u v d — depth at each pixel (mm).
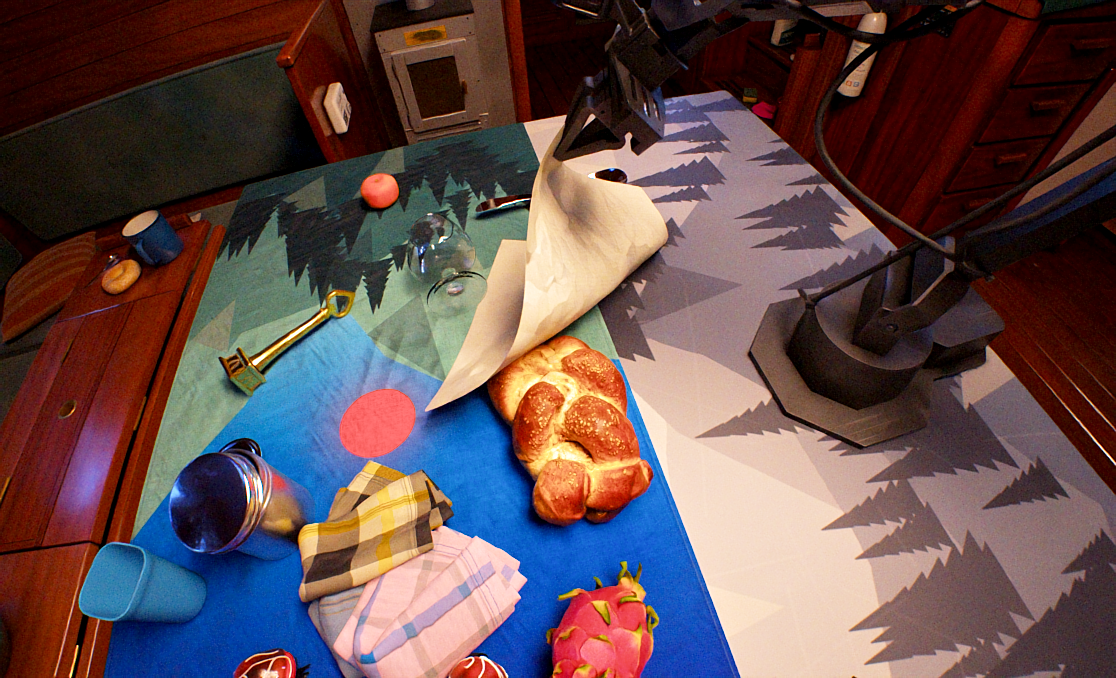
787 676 327
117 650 365
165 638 373
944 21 251
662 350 535
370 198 731
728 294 579
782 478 428
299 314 625
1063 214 261
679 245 644
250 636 374
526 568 400
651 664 344
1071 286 1478
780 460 440
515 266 643
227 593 399
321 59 977
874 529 388
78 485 542
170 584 350
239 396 546
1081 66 1033
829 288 467
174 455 499
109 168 1332
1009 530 367
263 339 602
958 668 309
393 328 593
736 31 2114
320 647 368
